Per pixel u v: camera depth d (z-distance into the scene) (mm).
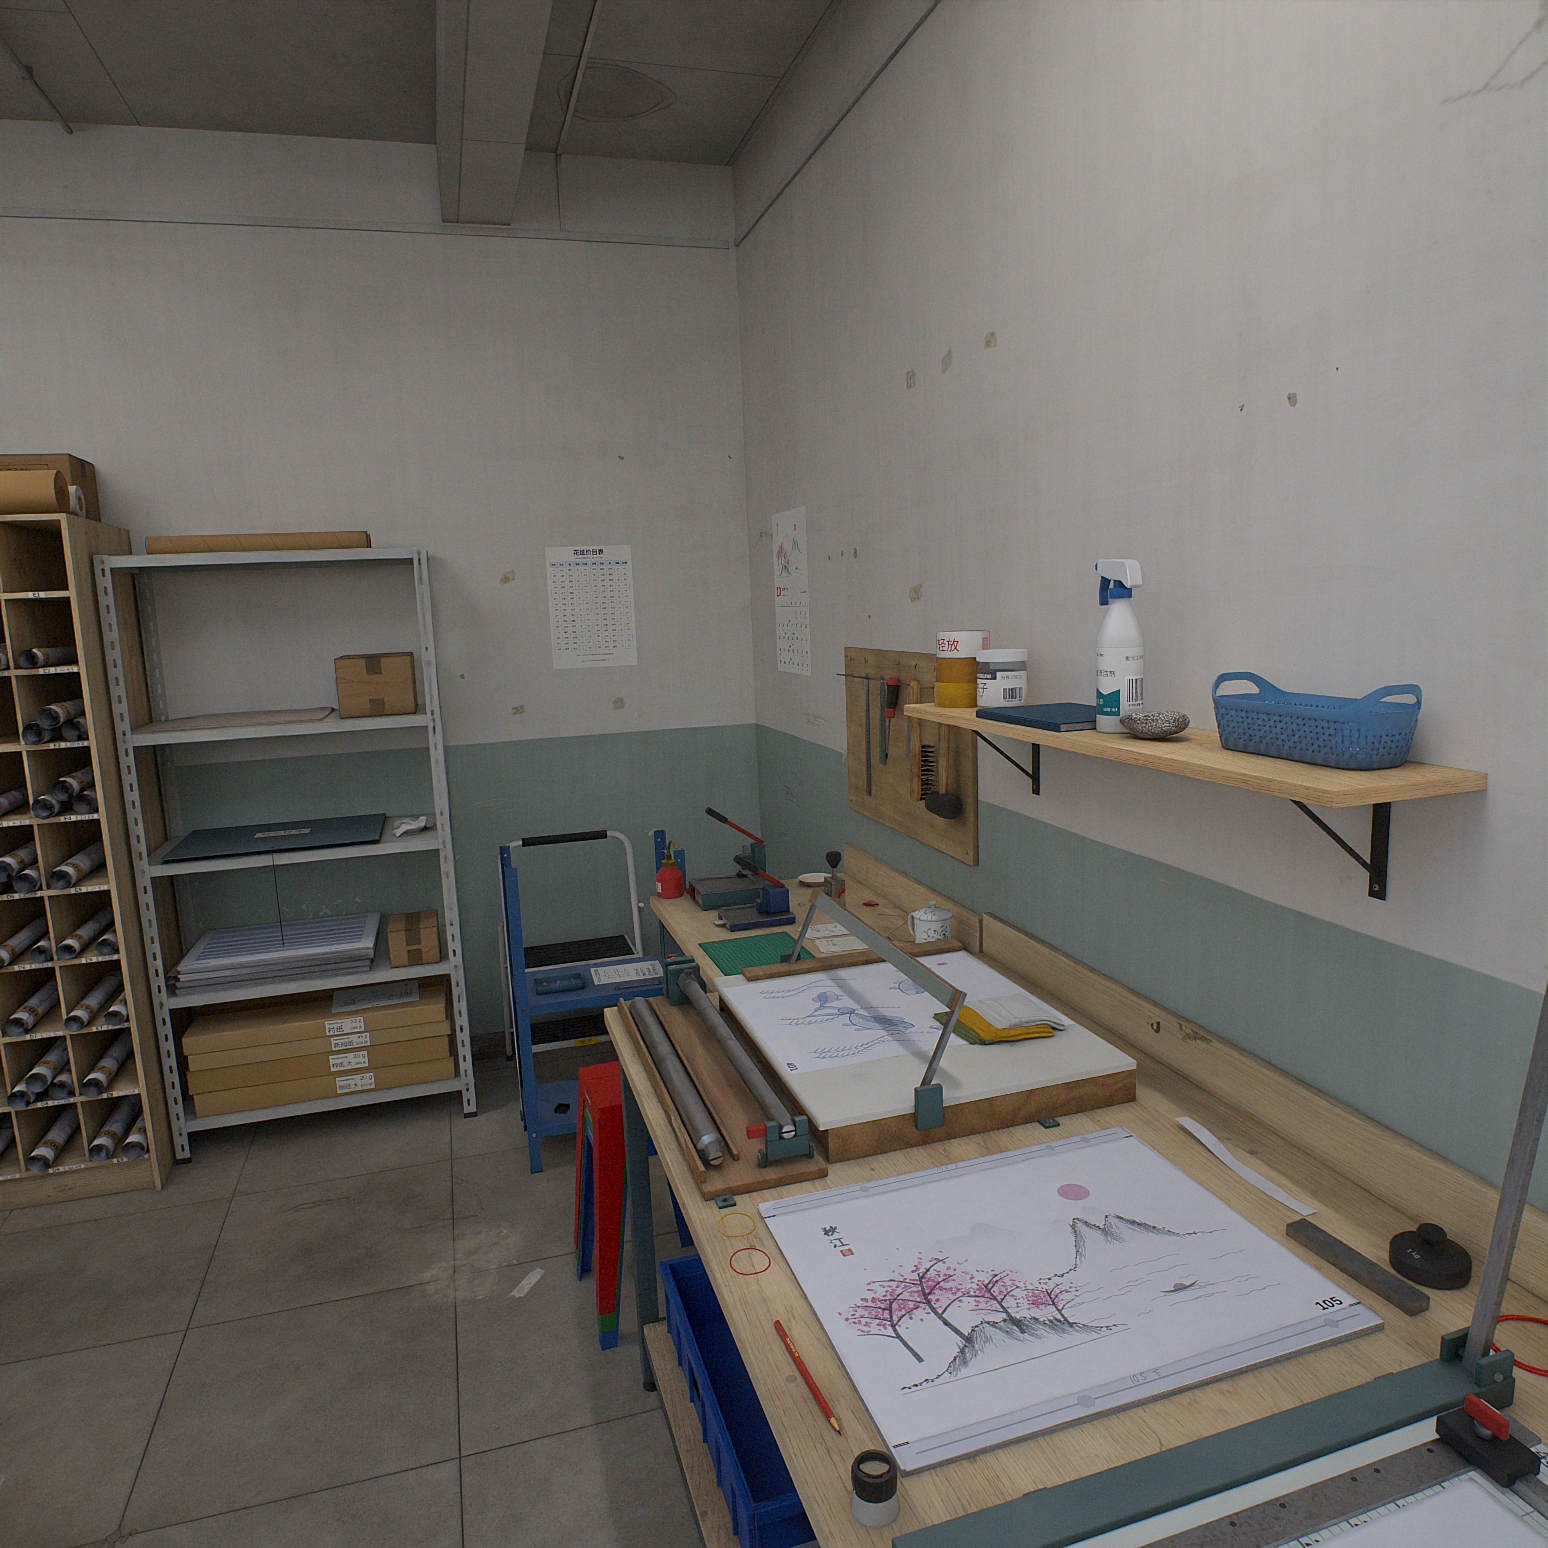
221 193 3237
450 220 3422
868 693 2861
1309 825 1429
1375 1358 1057
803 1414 1022
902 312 2494
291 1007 3370
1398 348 1230
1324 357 1335
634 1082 1766
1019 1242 1268
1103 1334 1102
